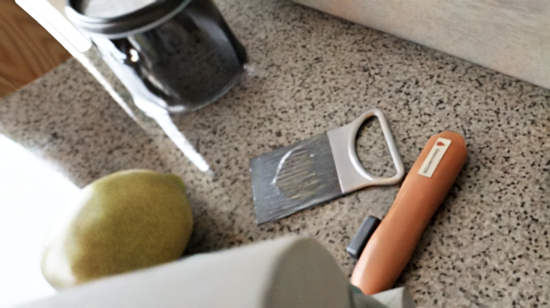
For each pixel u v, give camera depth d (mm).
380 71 475
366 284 331
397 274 342
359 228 360
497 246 358
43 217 410
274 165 416
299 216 388
